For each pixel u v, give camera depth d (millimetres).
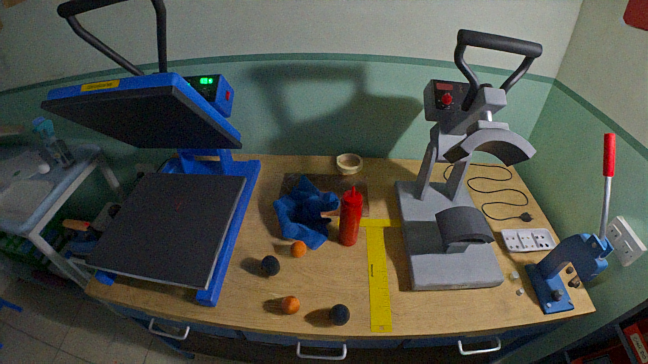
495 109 515
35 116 1011
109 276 606
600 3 532
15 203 759
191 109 479
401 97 913
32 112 994
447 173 995
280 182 959
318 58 841
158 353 1114
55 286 1125
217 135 645
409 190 861
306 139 1056
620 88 518
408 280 666
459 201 819
